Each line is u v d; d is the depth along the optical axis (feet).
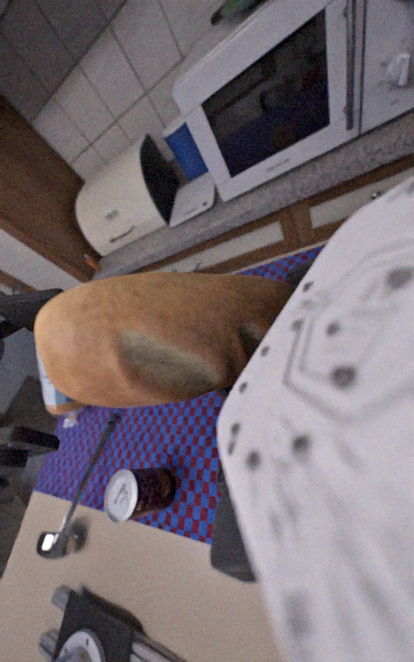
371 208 0.215
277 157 1.711
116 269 2.710
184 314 0.272
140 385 0.256
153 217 2.490
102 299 0.239
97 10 1.902
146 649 1.109
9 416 5.549
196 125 1.575
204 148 1.694
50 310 0.238
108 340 0.231
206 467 1.420
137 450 1.743
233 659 0.989
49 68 2.226
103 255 3.071
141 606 1.258
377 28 1.166
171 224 2.370
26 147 2.551
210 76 1.361
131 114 2.496
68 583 1.538
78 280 3.034
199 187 2.433
